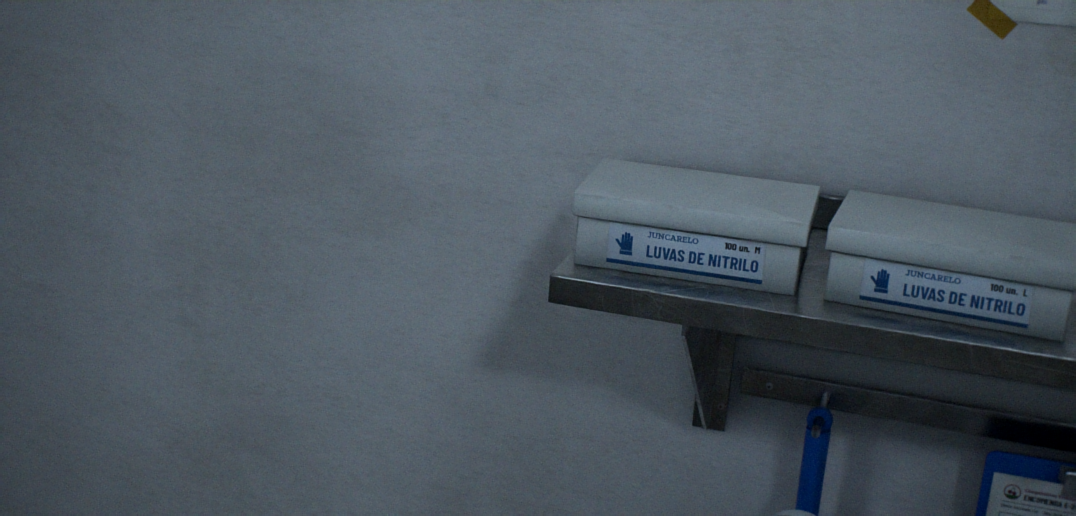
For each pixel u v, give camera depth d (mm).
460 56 1535
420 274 1626
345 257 1647
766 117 1459
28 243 1769
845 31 1412
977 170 1415
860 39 1410
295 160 1629
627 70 1487
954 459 1509
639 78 1485
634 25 1470
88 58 1667
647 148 1505
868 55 1412
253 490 1782
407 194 1601
